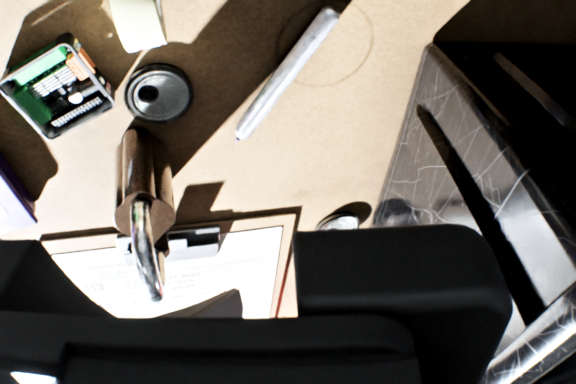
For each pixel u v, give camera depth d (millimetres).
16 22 220
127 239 373
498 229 227
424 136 295
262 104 295
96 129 291
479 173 242
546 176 194
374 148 369
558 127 223
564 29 311
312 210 414
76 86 258
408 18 280
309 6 260
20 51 234
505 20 295
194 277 444
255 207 392
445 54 278
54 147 293
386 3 268
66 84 257
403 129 343
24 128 275
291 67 277
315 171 374
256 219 398
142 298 453
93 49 248
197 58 271
